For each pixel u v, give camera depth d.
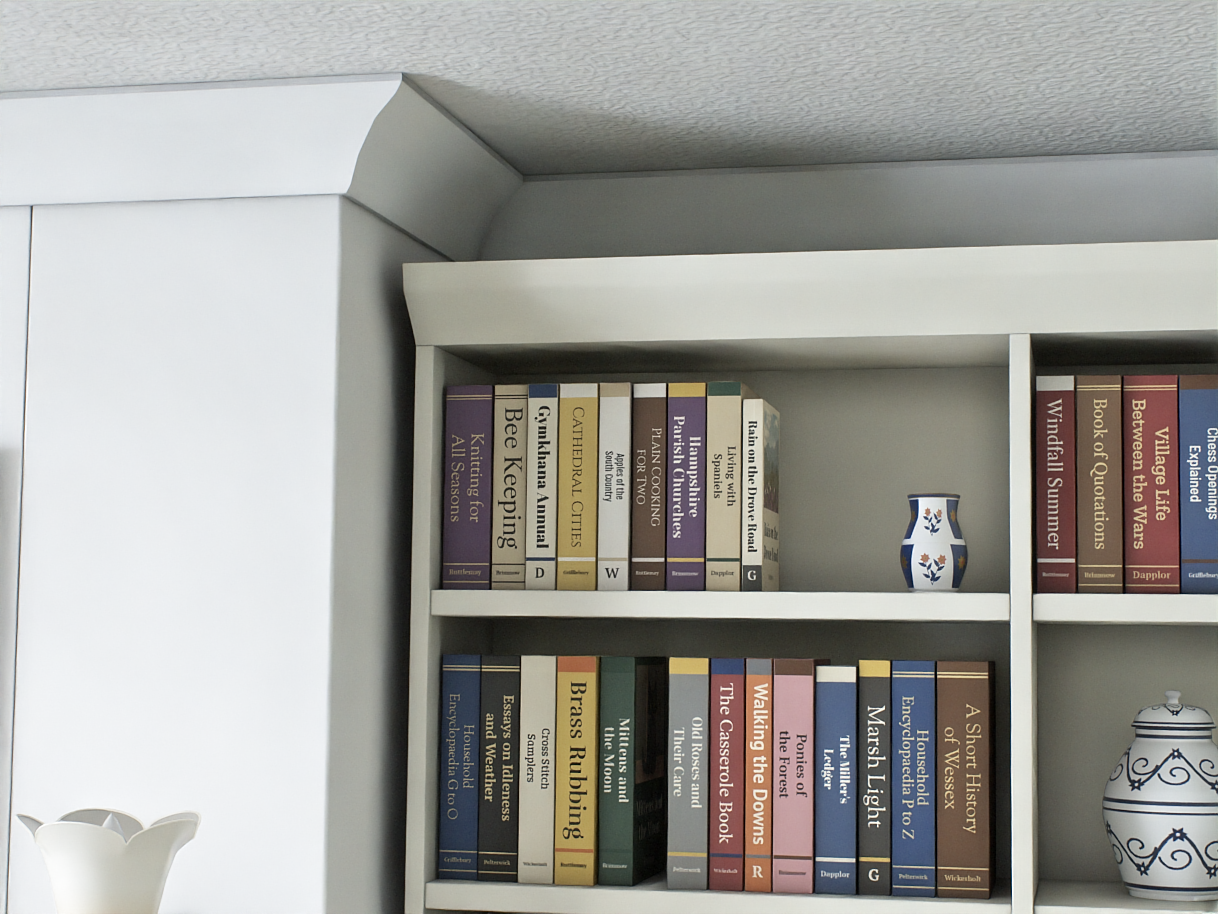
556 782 1.968
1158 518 1.880
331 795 1.851
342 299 1.888
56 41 1.721
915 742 1.909
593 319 1.960
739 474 1.963
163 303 1.916
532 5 1.609
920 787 1.904
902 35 1.675
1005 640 2.092
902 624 2.115
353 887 1.905
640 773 1.993
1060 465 1.895
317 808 1.843
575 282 1.941
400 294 2.049
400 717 2.039
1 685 1.918
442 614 1.987
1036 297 1.866
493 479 2.015
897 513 2.126
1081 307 1.864
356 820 1.914
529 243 2.244
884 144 2.037
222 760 1.866
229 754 1.865
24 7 1.629
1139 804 1.893
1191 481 1.876
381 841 1.982
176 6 1.622
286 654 1.862
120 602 1.900
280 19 1.652
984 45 1.700
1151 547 1.879
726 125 1.970
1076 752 2.068
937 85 1.822
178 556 1.892
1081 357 2.040
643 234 2.215
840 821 1.914
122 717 1.890
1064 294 1.859
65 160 1.921
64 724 1.901
